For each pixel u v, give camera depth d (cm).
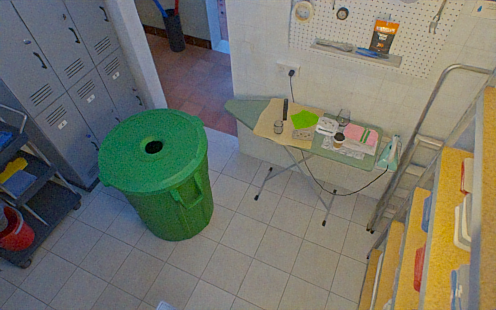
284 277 238.3
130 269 244.8
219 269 243.1
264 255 248.9
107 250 254.5
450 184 130.9
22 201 222.1
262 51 212.1
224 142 320.1
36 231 253.7
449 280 107.9
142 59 278.3
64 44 216.1
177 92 367.8
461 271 101.2
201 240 257.7
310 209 272.2
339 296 229.3
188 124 218.8
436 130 200.8
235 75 238.6
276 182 289.7
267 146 286.6
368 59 171.5
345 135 201.9
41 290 236.9
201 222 251.8
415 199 165.3
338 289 232.2
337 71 199.4
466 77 169.2
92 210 276.8
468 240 109.7
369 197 277.9
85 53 233.6
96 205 279.7
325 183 287.7
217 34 417.1
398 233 194.2
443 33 155.9
